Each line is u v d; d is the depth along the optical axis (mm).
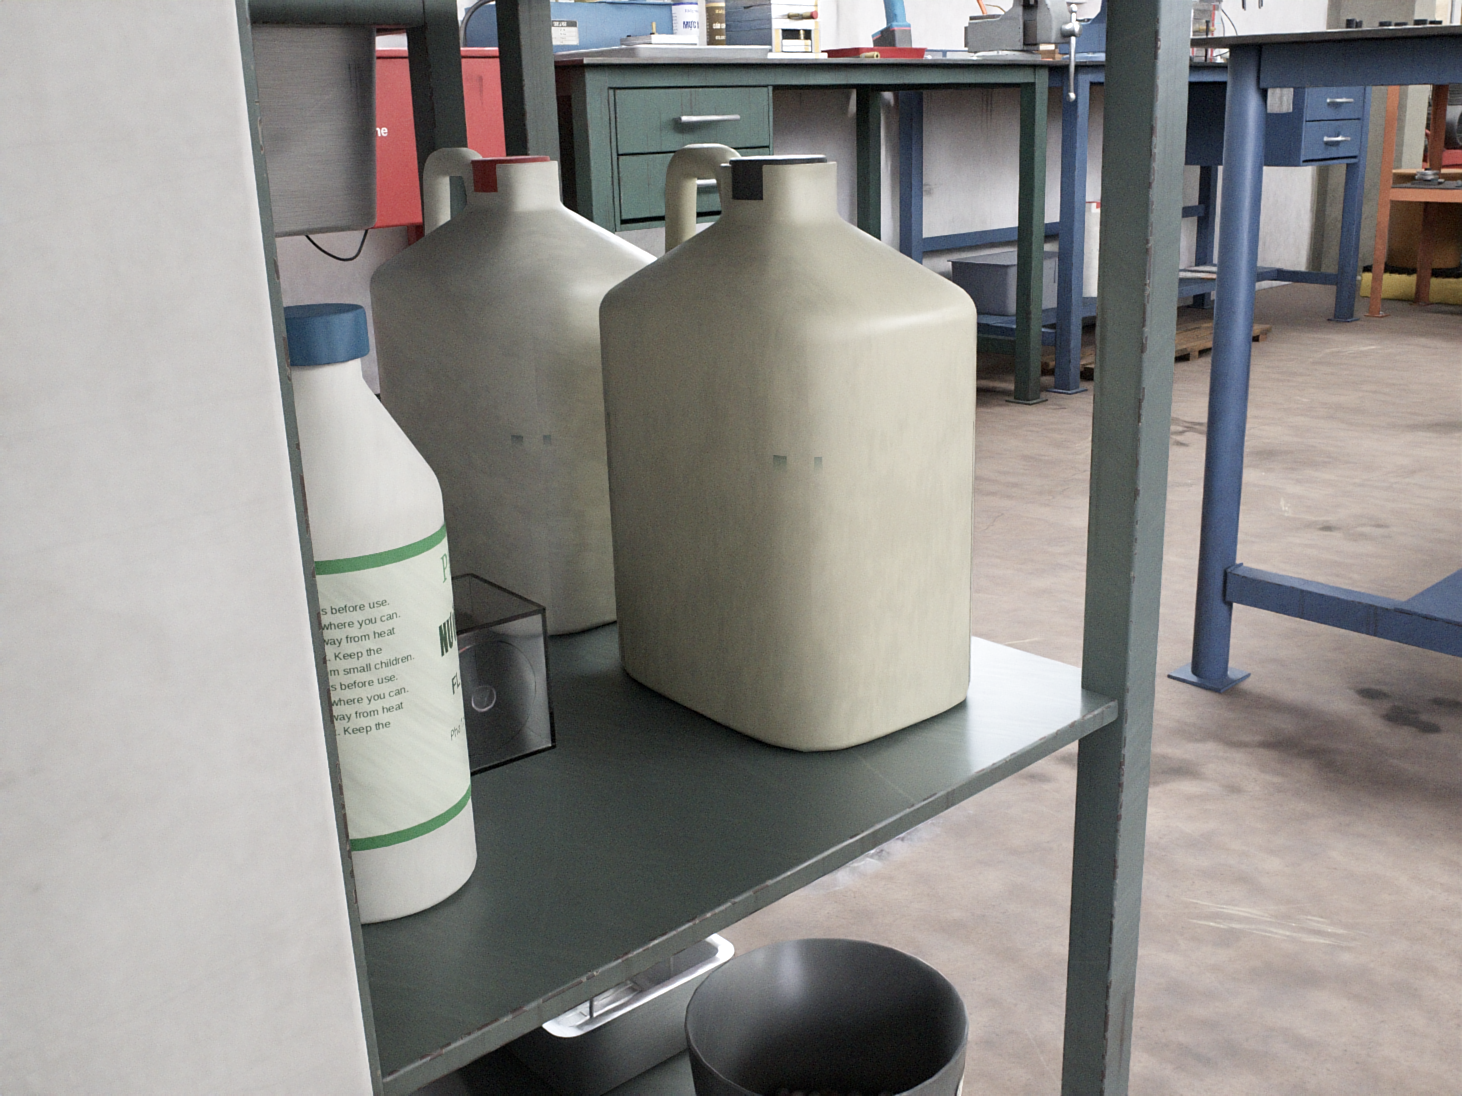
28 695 299
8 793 300
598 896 586
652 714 762
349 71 1054
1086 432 3344
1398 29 1484
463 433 871
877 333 658
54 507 295
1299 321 4902
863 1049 935
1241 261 1725
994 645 844
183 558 316
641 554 766
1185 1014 1205
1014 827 1532
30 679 298
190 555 317
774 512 676
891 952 911
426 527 547
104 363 296
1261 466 2989
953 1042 864
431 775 566
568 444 846
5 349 282
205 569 321
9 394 285
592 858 616
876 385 664
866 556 684
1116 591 747
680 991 999
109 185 290
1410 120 5582
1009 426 3431
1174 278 708
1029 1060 1155
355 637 533
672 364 707
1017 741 716
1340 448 3121
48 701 302
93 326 293
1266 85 1649
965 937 1331
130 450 304
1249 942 1305
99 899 318
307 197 1057
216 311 311
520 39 1019
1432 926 1317
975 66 3285
